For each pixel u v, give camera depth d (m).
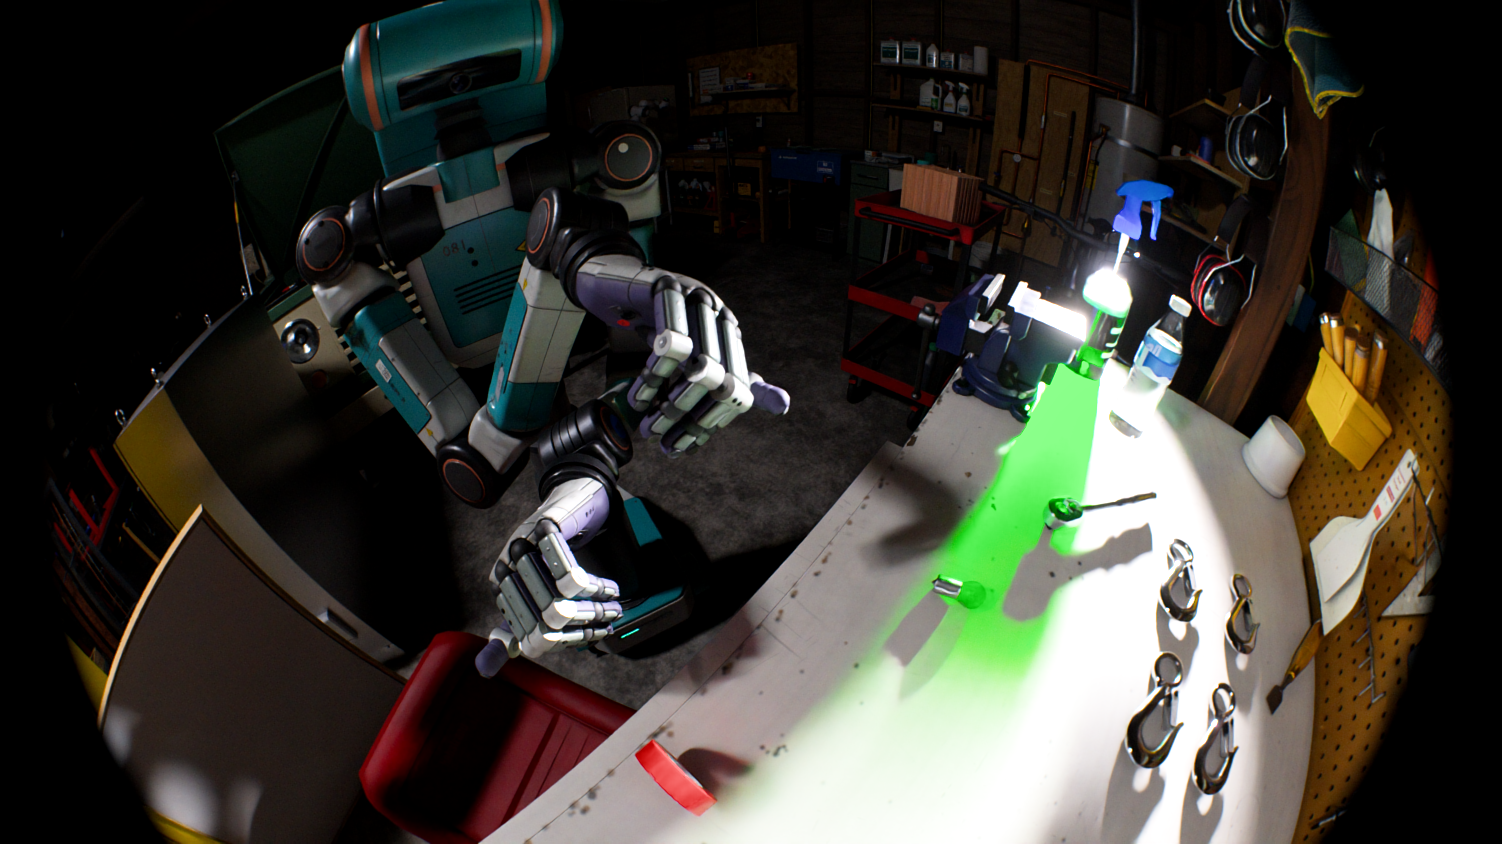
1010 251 2.906
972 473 0.412
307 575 0.682
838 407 1.928
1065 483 0.391
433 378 0.414
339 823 0.487
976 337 0.496
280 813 0.301
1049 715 0.221
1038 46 1.719
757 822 0.197
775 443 1.767
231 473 0.482
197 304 2.255
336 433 1.191
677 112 4.112
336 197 1.304
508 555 0.226
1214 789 0.100
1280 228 0.224
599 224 0.303
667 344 0.203
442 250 0.400
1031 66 1.814
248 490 0.537
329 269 0.308
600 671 1.074
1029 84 1.919
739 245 3.775
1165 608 0.250
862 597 0.321
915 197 1.478
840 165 2.826
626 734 0.243
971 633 0.286
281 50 0.686
